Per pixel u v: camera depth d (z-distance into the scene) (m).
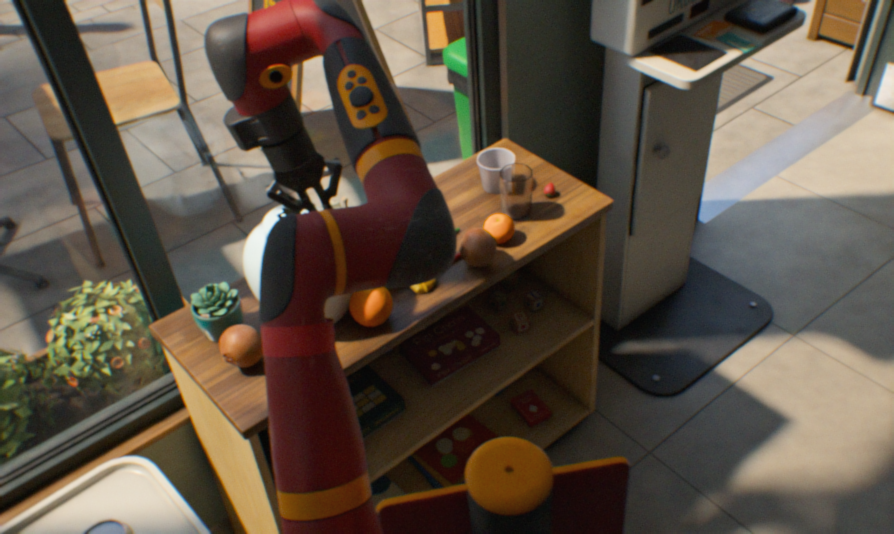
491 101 2.016
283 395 1.003
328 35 1.229
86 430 1.767
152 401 1.815
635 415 2.348
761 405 2.355
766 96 3.476
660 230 2.435
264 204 3.136
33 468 1.713
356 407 1.832
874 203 2.952
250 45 1.246
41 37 1.329
